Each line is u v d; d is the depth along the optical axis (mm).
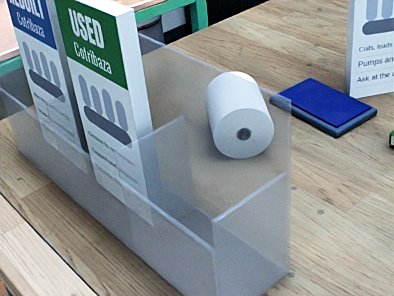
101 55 459
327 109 661
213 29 897
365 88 690
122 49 430
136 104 461
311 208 544
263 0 2611
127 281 488
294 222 530
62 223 556
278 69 772
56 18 510
